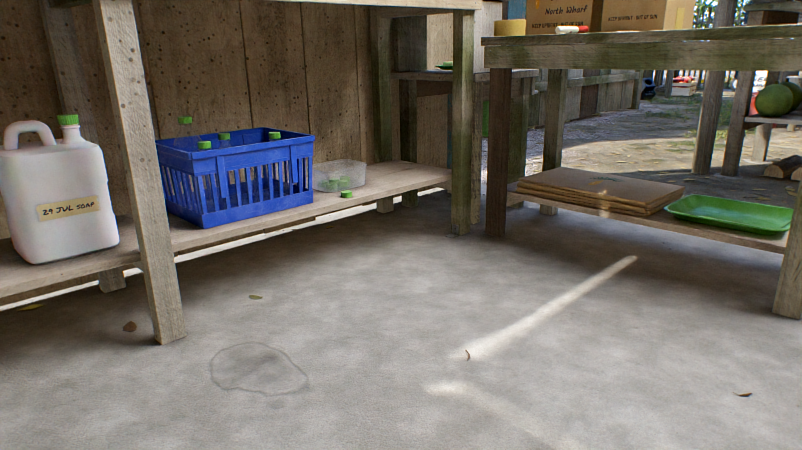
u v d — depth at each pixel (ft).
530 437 3.322
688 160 10.886
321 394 3.774
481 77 6.650
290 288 5.454
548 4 6.180
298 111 6.809
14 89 4.802
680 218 5.481
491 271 5.760
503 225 6.804
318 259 6.188
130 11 3.774
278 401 3.710
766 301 4.986
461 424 3.447
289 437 3.365
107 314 4.999
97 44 5.160
